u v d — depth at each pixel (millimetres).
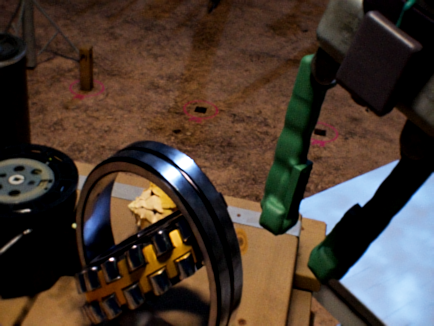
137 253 484
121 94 2277
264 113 2249
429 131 369
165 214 673
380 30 351
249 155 2028
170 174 499
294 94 418
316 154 2063
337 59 389
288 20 2952
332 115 2275
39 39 2579
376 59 354
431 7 352
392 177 396
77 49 2405
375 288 844
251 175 1941
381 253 900
